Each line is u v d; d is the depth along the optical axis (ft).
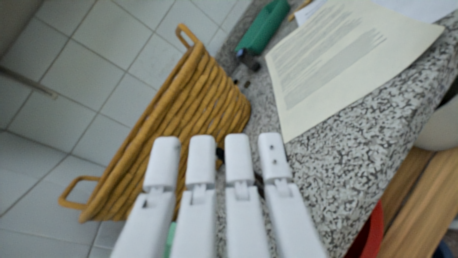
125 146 1.782
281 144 0.356
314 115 0.886
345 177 0.637
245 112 1.320
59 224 1.210
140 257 0.209
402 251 1.426
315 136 0.823
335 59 0.969
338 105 0.811
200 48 1.066
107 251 1.235
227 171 0.320
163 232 0.247
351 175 0.626
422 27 0.684
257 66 1.639
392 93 0.664
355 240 1.665
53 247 1.077
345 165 0.658
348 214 0.579
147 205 0.277
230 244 0.225
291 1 1.975
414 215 1.477
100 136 1.945
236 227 0.241
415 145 1.665
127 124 2.016
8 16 1.365
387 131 0.612
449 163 1.480
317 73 1.024
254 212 0.260
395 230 1.515
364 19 0.962
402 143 0.603
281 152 0.343
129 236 0.229
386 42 0.787
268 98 1.297
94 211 0.977
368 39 0.869
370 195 0.598
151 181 0.296
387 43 0.781
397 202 1.594
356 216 0.594
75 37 1.701
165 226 0.256
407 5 0.807
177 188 1.188
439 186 1.456
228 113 1.212
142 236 0.229
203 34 2.109
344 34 1.019
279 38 1.701
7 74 1.561
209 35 2.136
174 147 0.341
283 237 0.234
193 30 2.061
